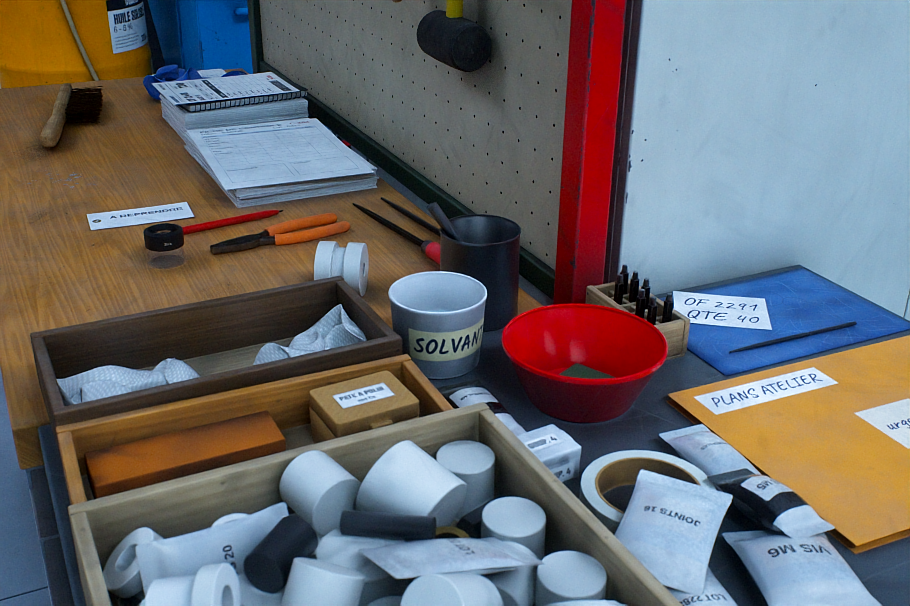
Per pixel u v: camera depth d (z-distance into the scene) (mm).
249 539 685
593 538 681
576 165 1066
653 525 729
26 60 3857
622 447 890
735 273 1221
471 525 752
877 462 861
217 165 1477
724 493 772
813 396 956
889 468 853
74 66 3866
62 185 1478
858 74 1179
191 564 668
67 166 1554
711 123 1114
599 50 1012
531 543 708
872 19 1155
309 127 1656
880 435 898
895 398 954
